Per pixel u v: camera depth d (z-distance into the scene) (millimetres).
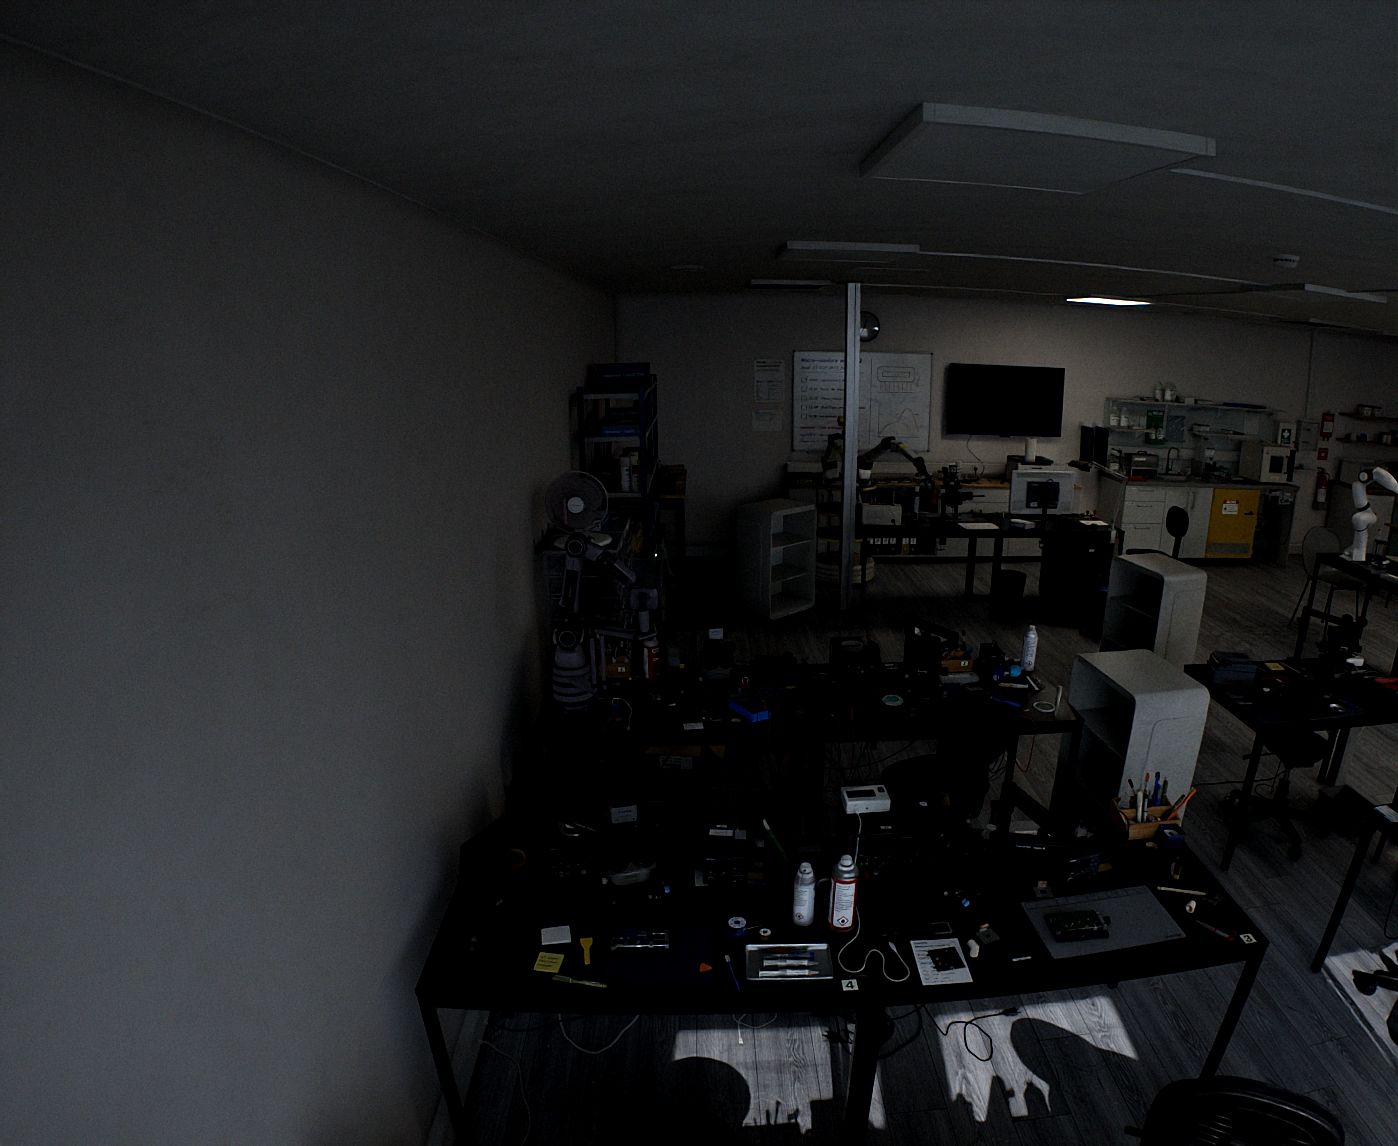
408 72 1084
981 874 1996
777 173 2005
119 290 964
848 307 6090
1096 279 4697
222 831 1238
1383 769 3947
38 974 772
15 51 686
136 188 970
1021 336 7924
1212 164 1515
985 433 8135
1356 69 837
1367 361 7952
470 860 2101
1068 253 3467
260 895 1342
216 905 1195
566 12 909
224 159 1191
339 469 1761
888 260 3978
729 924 2053
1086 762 3680
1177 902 2058
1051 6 837
